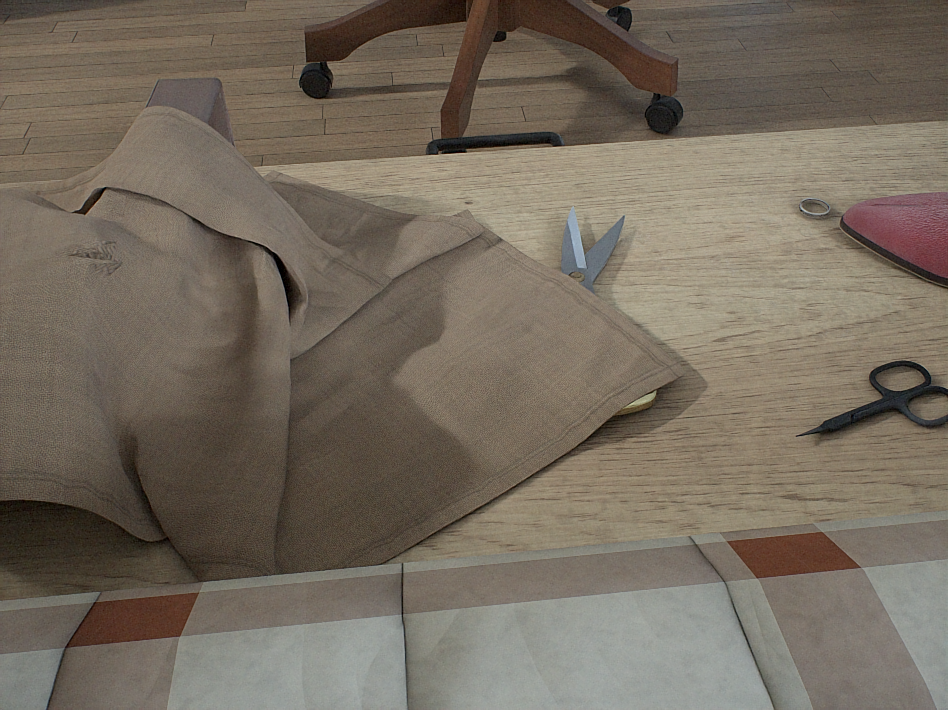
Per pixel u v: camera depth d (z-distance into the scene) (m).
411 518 0.446
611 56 1.594
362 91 1.765
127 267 0.461
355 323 0.551
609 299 0.572
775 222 0.630
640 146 0.706
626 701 0.232
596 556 0.282
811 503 0.454
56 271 0.427
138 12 2.056
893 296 0.570
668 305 0.567
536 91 1.756
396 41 1.927
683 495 0.459
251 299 0.512
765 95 1.731
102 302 0.444
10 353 0.399
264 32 1.969
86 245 0.442
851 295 0.571
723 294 0.574
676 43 1.901
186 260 0.505
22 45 1.939
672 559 0.276
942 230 0.571
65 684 0.239
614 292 0.577
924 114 1.670
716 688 0.234
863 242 0.597
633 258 0.602
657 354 0.520
